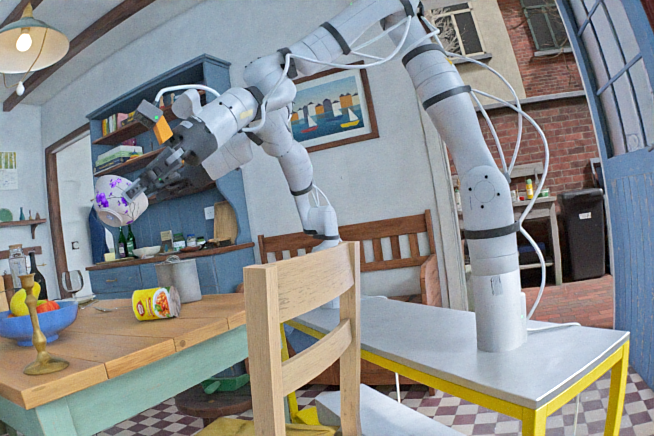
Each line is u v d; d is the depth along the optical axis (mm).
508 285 695
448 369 683
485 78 7957
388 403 1324
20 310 807
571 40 1837
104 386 705
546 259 3977
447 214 2287
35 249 3842
